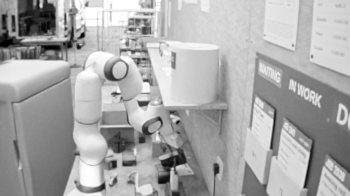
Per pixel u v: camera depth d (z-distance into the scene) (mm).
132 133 2194
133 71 1467
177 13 2919
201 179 1815
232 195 1292
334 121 598
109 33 18491
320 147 649
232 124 1308
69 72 2859
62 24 11045
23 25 11506
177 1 2912
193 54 1310
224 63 1419
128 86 1482
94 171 1425
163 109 1648
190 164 1984
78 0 13257
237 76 1241
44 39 8862
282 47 847
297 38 761
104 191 1497
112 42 14626
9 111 2164
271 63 905
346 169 554
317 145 661
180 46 1380
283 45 833
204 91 1357
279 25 851
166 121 1685
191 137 2247
